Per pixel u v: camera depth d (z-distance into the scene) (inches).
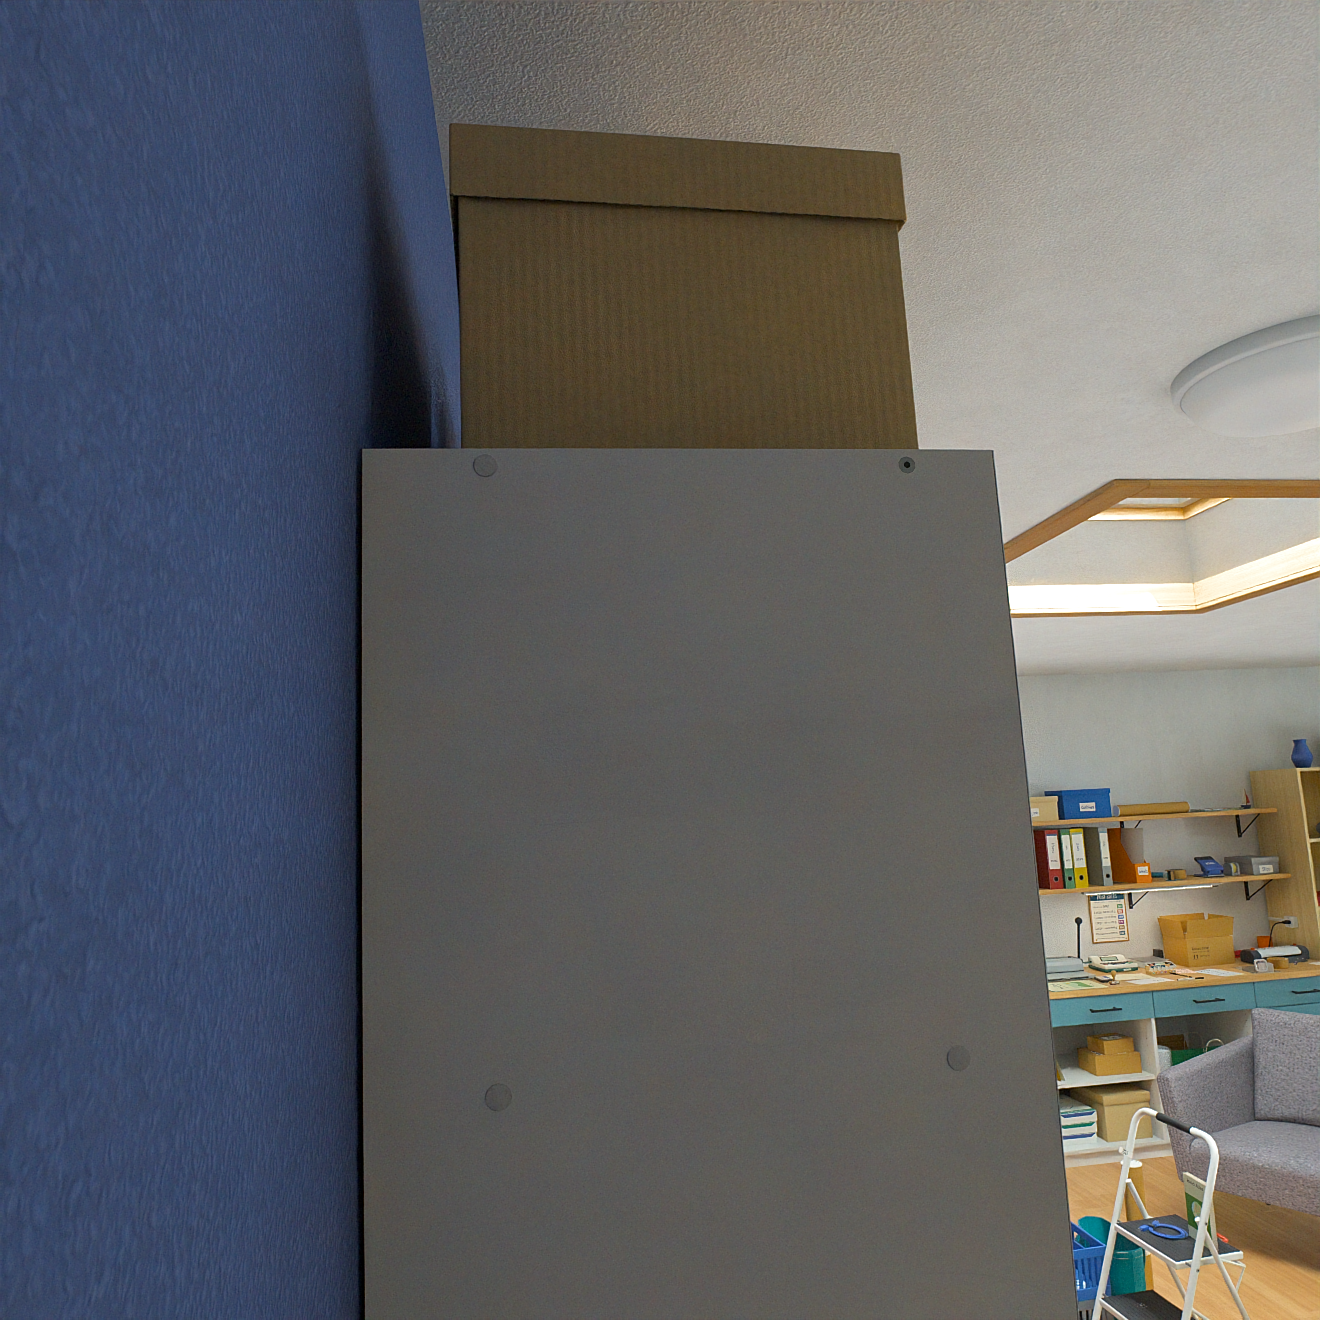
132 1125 7.77
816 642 19.43
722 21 33.95
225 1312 9.81
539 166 21.54
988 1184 18.15
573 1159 17.32
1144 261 50.77
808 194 22.50
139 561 8.28
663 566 19.29
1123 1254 128.13
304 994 13.60
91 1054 7.11
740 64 36.00
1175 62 36.69
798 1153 17.82
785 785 18.89
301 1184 13.06
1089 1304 125.78
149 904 8.29
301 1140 13.15
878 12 33.83
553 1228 17.10
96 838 7.32
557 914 17.97
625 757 18.59
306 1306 13.06
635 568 19.21
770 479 19.86
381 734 18.10
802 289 22.28
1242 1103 164.93
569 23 33.72
